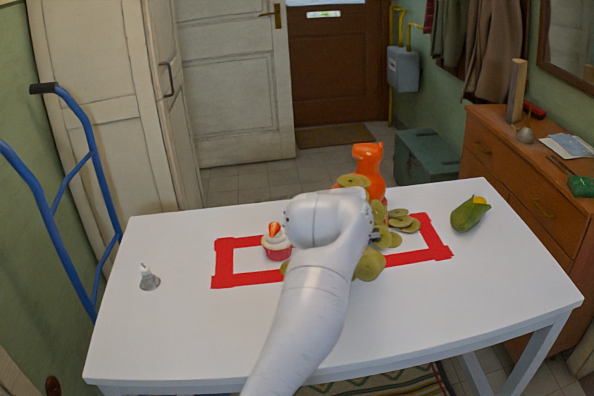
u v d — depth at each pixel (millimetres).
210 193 2605
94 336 680
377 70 3242
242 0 2337
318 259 411
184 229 977
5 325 735
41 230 1011
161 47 1160
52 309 993
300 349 348
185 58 2476
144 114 1134
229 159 2885
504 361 1359
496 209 965
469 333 649
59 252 784
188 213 1036
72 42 989
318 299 377
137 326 708
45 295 970
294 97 3290
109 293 785
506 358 1369
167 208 1306
